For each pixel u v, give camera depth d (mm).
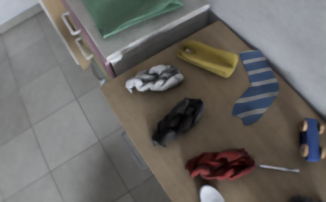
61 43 2004
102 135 1596
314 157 572
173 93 739
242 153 579
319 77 619
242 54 790
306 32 578
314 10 519
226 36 835
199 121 693
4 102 1758
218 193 574
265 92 720
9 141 1601
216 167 597
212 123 688
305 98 715
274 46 717
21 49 2009
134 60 868
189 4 864
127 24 799
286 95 717
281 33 660
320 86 632
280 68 748
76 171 1488
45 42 2024
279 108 698
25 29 2128
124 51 794
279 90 726
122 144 1561
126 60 841
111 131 1606
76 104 1715
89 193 1421
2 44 2062
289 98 711
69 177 1471
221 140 663
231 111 702
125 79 771
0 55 1997
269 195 586
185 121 648
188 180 618
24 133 1626
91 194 1418
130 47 796
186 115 664
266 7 654
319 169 606
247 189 597
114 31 777
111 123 1633
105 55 772
